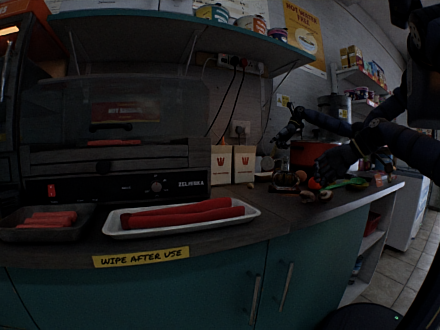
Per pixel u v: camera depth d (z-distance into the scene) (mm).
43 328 209
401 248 1225
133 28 465
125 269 272
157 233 298
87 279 247
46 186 340
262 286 403
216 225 338
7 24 207
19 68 268
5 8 185
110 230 289
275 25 960
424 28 147
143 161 428
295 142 823
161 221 329
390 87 1789
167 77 499
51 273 219
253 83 961
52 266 204
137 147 421
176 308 321
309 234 436
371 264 906
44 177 337
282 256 409
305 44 1071
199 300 339
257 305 411
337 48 1221
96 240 270
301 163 797
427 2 733
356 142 388
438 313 211
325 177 510
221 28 509
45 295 214
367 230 802
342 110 930
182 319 331
